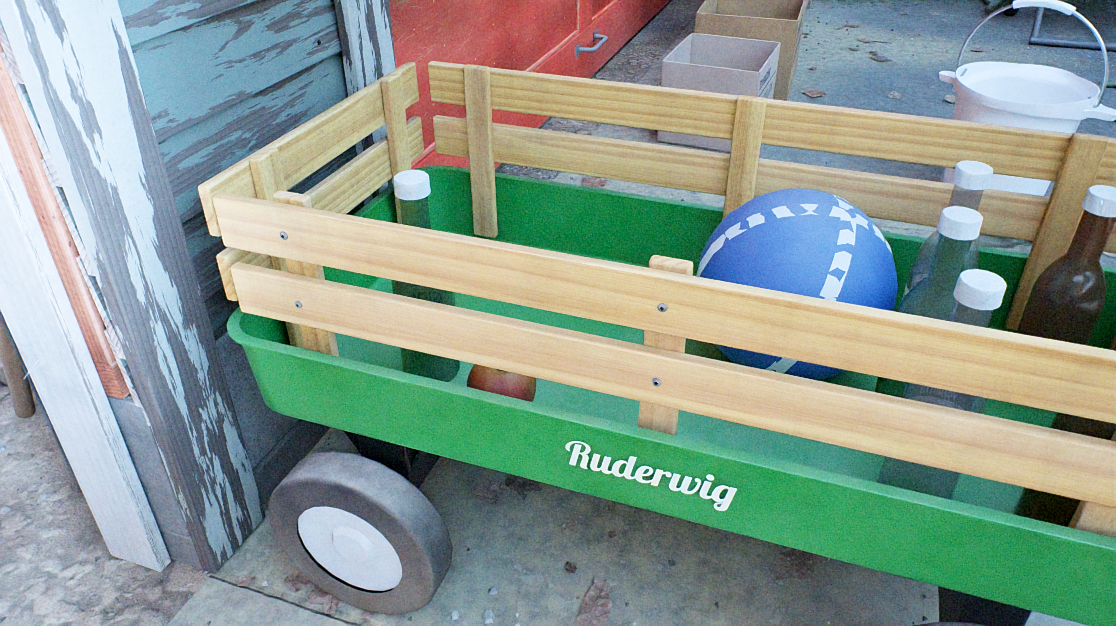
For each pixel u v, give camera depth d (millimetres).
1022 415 838
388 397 767
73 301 768
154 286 781
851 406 603
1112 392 530
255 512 1003
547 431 719
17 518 1026
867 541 664
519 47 1895
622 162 1006
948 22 2960
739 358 826
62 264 744
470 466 1104
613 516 1031
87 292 761
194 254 862
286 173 827
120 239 733
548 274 633
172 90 791
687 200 1768
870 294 768
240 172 763
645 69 2511
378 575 877
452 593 936
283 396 823
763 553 983
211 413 892
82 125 676
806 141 916
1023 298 914
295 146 833
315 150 866
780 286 763
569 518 1022
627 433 676
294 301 745
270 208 696
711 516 710
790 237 769
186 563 968
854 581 949
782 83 2156
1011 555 622
